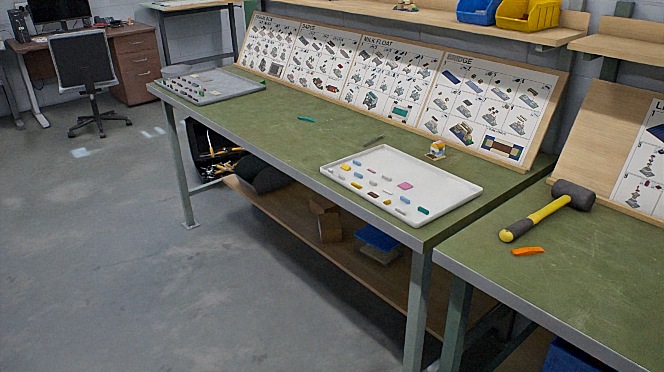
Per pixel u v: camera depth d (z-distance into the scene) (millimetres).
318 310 2081
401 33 1829
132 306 2116
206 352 1876
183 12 4887
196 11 4975
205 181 3074
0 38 3837
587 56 1126
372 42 1877
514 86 1438
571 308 879
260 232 2631
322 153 1521
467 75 1559
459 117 1560
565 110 1420
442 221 1156
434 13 1546
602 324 840
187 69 4631
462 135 1544
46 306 2115
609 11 1228
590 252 1031
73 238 2603
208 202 2934
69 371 1789
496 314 1736
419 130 1638
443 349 1231
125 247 2522
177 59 5475
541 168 1400
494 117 1473
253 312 2076
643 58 1021
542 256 1024
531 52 1443
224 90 2144
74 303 2133
